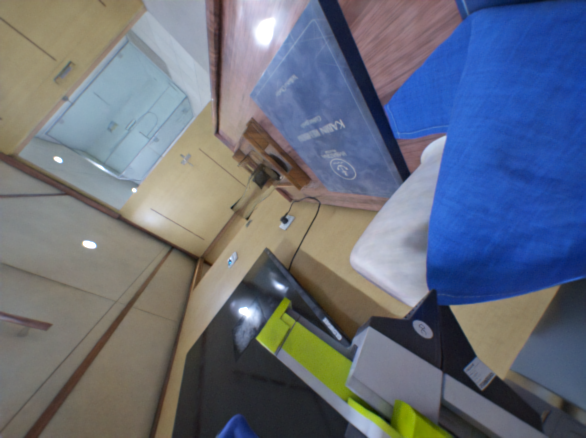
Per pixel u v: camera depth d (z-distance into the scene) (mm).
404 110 213
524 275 112
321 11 170
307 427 257
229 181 2297
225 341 556
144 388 818
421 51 166
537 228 120
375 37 178
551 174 115
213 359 546
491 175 121
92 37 1647
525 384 126
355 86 211
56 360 712
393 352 95
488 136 119
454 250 134
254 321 504
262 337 111
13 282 848
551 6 103
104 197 2279
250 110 460
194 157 2093
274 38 248
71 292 981
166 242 2269
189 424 452
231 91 439
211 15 257
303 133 359
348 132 280
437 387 84
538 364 127
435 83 176
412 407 74
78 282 1058
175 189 2089
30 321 711
